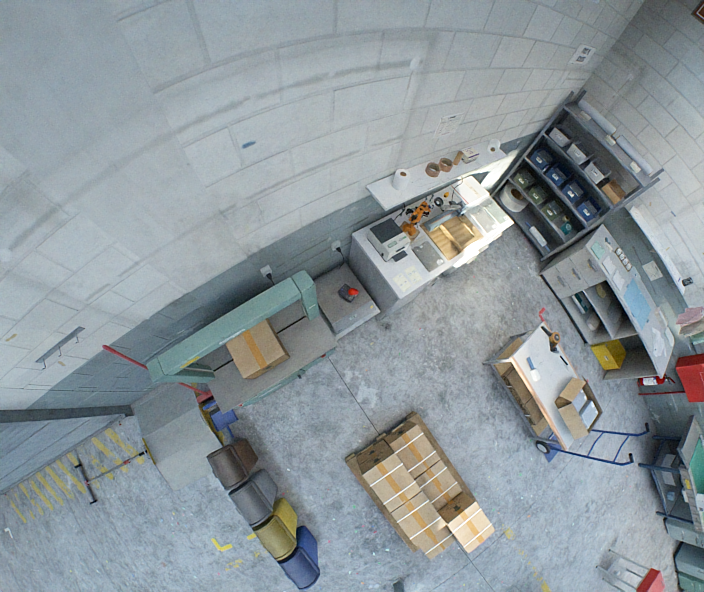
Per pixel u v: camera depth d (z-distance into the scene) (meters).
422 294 2.672
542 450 2.081
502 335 2.569
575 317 2.584
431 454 1.840
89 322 0.943
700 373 1.393
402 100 0.959
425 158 1.516
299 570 1.346
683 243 1.396
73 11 0.194
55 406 1.218
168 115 0.532
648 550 1.527
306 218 1.413
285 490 1.996
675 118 0.989
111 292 0.915
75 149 0.423
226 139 0.717
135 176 0.613
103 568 1.432
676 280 1.489
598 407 1.618
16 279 0.522
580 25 0.805
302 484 2.025
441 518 1.485
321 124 0.882
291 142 0.887
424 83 0.914
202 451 2.025
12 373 0.744
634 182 1.640
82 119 0.382
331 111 0.850
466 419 2.273
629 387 2.396
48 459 1.676
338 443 2.169
